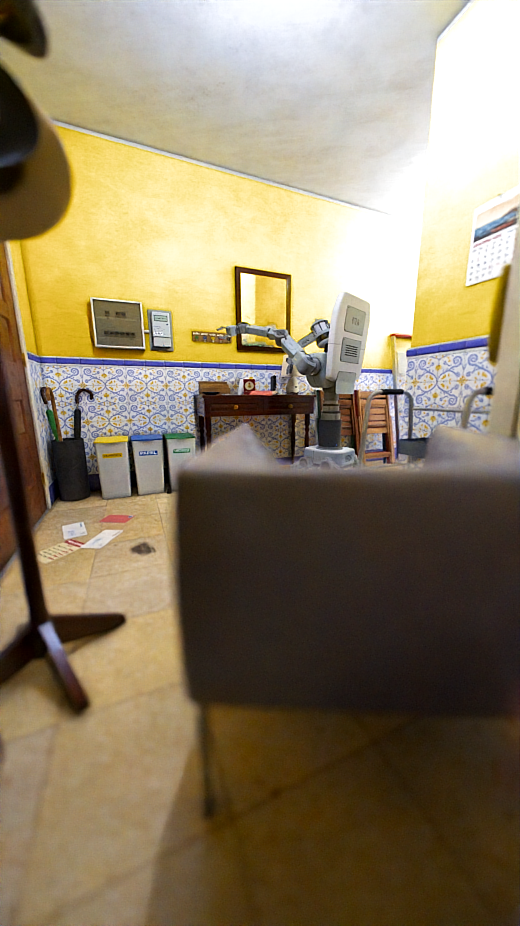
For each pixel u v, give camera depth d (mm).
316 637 468
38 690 844
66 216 2184
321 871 524
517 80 1302
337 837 564
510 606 442
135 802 612
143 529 1844
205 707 545
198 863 533
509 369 924
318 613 459
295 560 444
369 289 3243
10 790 631
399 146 2288
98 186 2221
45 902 492
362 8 1468
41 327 2248
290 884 510
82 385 2406
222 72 1759
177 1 1440
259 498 435
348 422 3305
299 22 1523
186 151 2332
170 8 1467
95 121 2074
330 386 2198
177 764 675
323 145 2278
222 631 476
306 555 442
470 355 1570
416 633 458
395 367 3417
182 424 2755
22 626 968
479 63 1427
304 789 632
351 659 474
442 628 455
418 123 2093
